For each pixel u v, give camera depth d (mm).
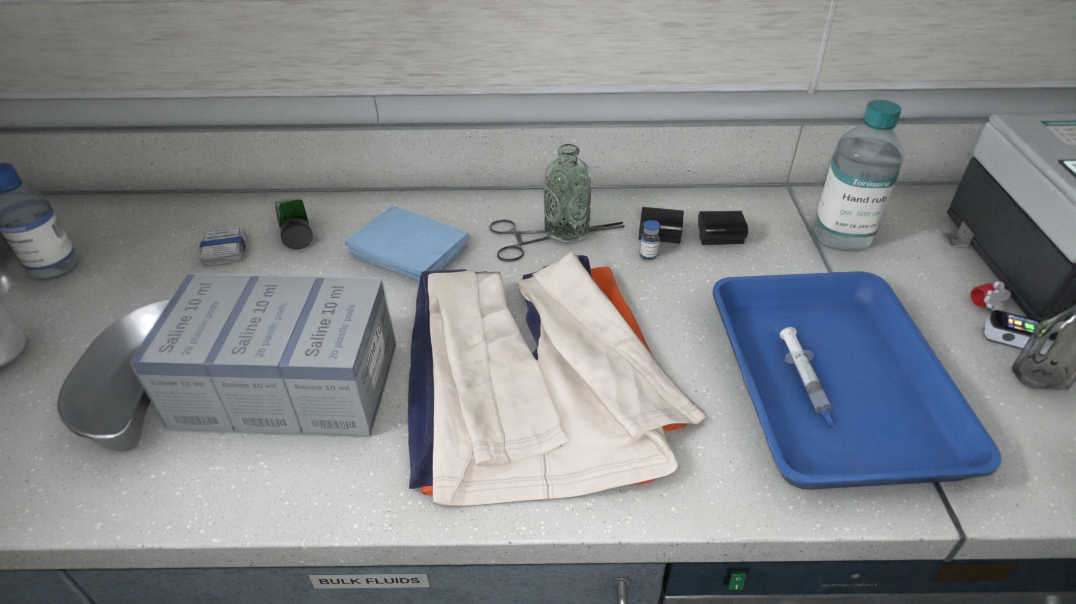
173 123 1009
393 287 898
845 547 640
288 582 718
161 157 1032
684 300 875
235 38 893
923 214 1009
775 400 749
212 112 998
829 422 713
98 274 923
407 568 701
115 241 977
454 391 729
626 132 1011
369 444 714
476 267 927
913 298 874
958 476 643
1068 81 940
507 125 1002
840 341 814
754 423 730
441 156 1034
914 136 1019
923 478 642
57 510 660
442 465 666
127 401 756
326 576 710
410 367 794
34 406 755
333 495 670
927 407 739
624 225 989
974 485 672
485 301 833
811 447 703
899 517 647
